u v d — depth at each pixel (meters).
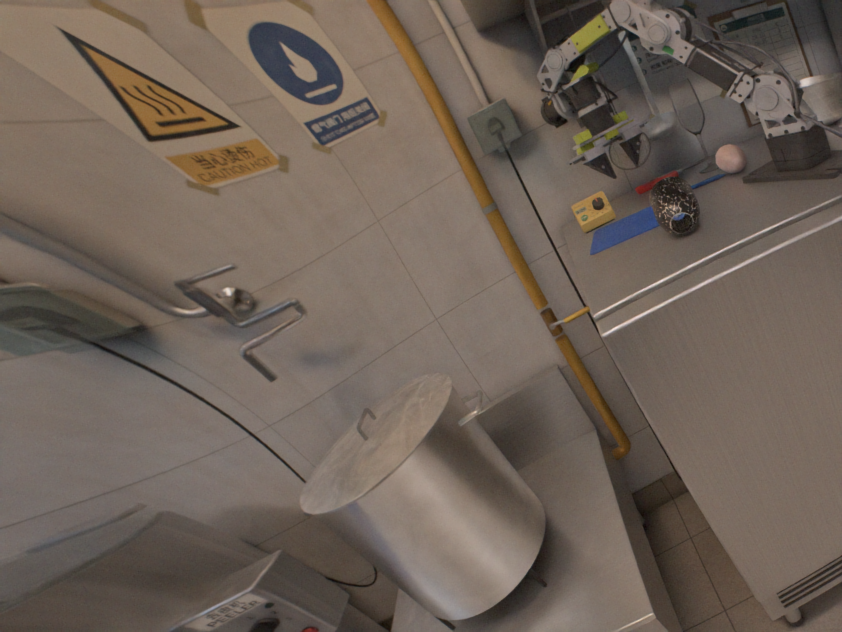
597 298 0.719
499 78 1.014
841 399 0.812
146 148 0.871
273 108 0.887
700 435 0.746
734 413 0.750
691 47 0.778
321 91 0.896
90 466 1.067
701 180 1.070
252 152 0.903
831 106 1.087
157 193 0.897
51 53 0.818
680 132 1.233
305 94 0.891
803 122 0.801
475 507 0.922
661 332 0.655
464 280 1.201
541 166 1.151
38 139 0.850
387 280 1.118
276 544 1.284
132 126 0.857
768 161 1.019
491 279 1.227
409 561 0.847
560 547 1.150
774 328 0.711
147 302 0.929
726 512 0.832
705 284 0.648
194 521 1.010
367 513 0.774
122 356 0.951
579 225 1.144
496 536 0.960
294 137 0.914
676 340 0.668
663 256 0.759
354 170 0.978
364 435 0.865
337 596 1.077
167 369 1.018
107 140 0.860
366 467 0.796
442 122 0.961
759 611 1.296
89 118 0.848
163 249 0.931
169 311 0.942
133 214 0.902
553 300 1.314
